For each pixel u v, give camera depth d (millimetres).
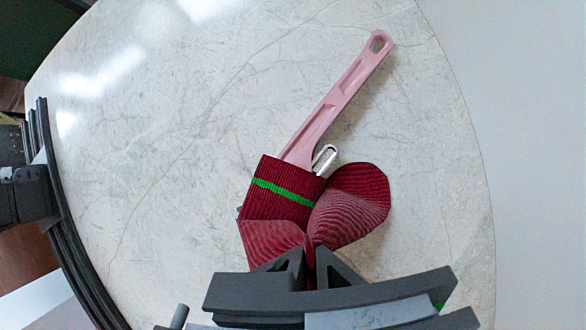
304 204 201
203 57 228
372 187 226
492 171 209
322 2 218
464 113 221
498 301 229
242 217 208
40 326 467
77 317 710
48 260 1210
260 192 210
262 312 58
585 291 80
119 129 239
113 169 243
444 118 223
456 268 235
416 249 235
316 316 56
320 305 58
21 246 1246
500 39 128
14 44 348
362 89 225
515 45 115
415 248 235
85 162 246
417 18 214
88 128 241
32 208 190
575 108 81
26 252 1243
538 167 135
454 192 228
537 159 134
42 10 348
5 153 498
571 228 101
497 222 218
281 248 127
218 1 222
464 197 228
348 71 208
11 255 1292
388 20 217
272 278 69
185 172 239
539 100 114
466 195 228
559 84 89
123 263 255
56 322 565
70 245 238
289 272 71
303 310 57
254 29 224
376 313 54
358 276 91
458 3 152
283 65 226
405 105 224
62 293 740
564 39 70
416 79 221
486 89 175
